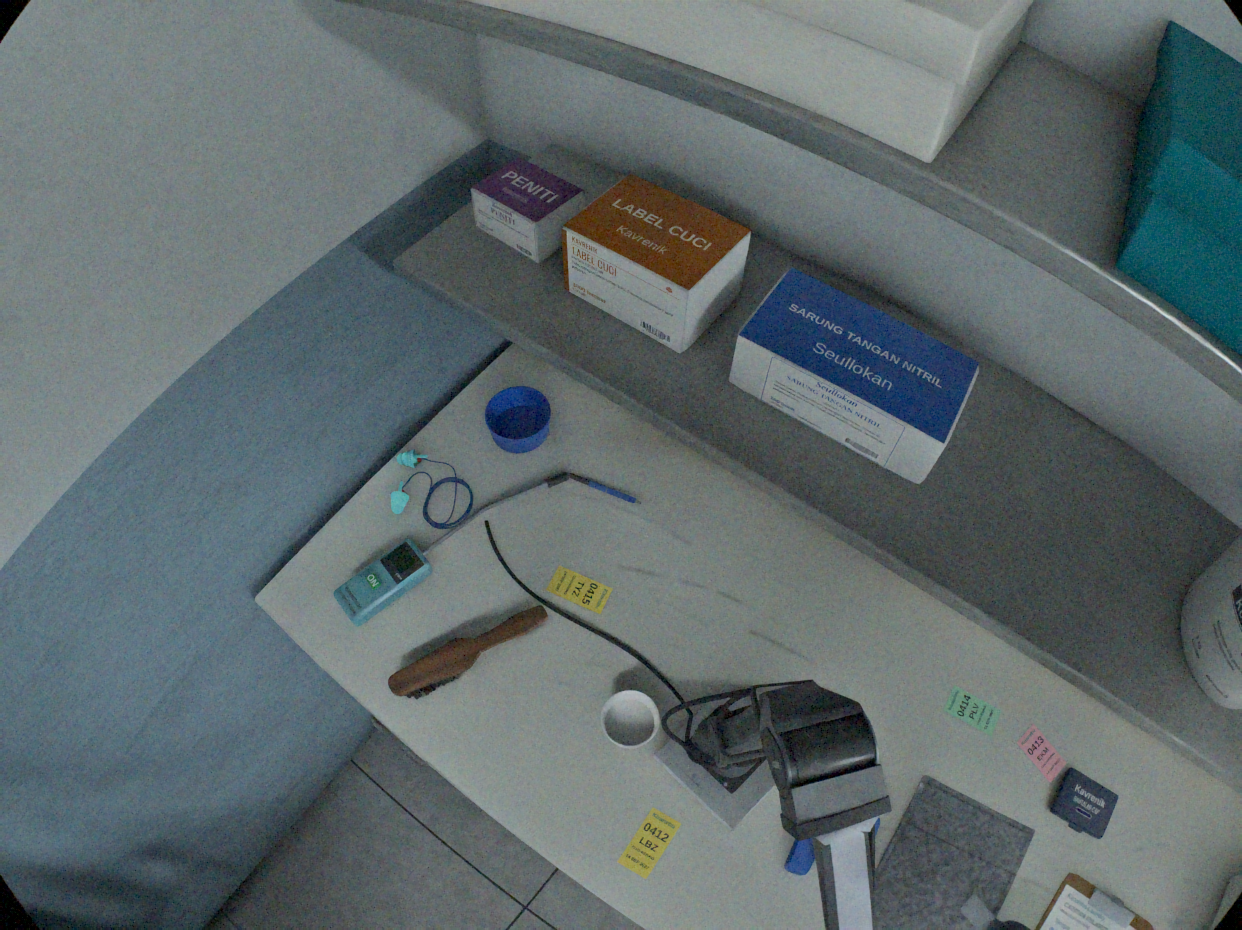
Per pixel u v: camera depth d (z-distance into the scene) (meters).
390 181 0.949
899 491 0.686
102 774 0.954
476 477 1.229
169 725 1.078
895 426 0.651
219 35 0.603
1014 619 0.612
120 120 0.560
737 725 0.792
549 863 1.657
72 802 0.899
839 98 0.390
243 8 0.605
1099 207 0.377
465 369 1.357
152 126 0.600
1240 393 0.319
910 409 0.651
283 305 0.904
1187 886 0.806
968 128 0.412
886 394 0.660
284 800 1.572
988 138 0.407
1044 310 0.695
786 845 0.914
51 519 0.710
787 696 0.648
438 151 0.993
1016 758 0.964
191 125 0.642
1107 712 0.992
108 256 0.636
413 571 1.099
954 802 0.931
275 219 0.818
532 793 0.954
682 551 1.159
